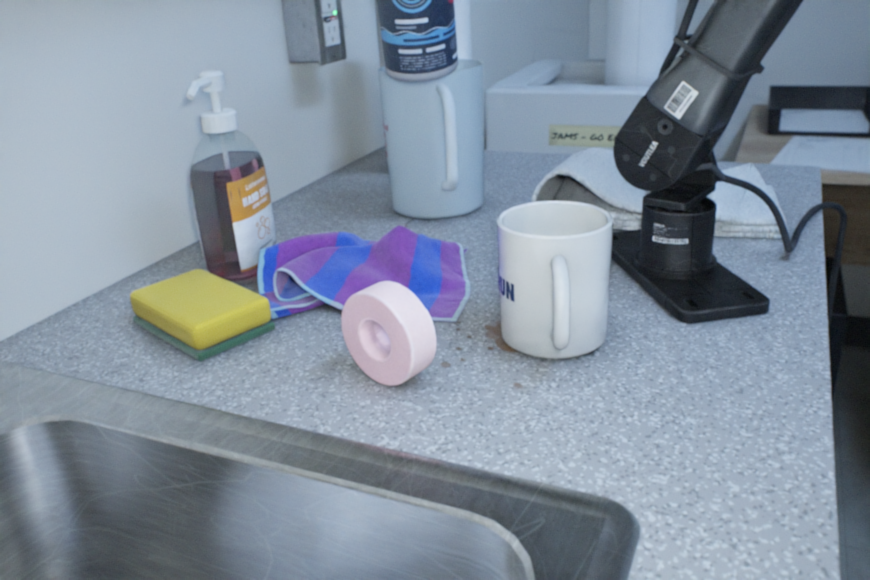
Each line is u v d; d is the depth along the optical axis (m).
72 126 0.674
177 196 0.803
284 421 0.496
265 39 0.906
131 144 0.738
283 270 0.643
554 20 1.975
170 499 0.500
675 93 0.588
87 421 0.511
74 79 0.670
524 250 0.518
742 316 0.593
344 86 1.079
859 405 2.056
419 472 0.435
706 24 0.564
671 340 0.566
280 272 0.659
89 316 0.666
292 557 0.469
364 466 0.444
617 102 1.229
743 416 0.472
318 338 0.602
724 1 0.547
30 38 0.627
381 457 0.448
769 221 0.740
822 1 2.034
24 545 0.525
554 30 1.985
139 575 0.544
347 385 0.533
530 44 1.818
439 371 0.544
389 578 0.441
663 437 0.457
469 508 0.405
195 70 0.805
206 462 0.473
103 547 0.547
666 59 0.603
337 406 0.509
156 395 0.536
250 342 0.603
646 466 0.433
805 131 1.824
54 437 0.519
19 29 0.617
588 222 0.569
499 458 0.447
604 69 1.525
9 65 0.613
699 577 0.355
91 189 0.701
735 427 0.462
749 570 0.358
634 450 0.447
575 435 0.464
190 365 0.573
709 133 0.597
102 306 0.684
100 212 0.713
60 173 0.668
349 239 0.724
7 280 0.634
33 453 0.518
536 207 0.578
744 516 0.391
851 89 2.035
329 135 1.058
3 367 0.579
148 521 0.518
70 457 0.524
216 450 0.469
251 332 0.604
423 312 0.507
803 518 0.387
